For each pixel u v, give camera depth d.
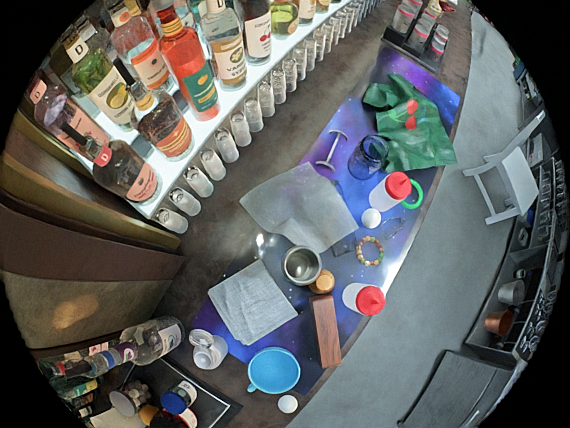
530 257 1.248
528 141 1.721
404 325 1.504
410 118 0.634
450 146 0.637
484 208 1.663
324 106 0.666
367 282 0.574
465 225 1.636
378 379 1.430
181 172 0.528
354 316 0.559
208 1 0.313
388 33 0.687
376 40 0.732
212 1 0.313
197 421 0.479
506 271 1.460
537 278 1.227
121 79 0.349
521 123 1.877
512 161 1.262
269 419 0.506
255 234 0.596
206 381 0.526
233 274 0.578
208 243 0.594
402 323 1.507
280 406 0.475
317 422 1.367
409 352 1.463
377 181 0.622
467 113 1.843
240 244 0.593
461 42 0.772
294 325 0.556
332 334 0.484
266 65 0.588
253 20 0.423
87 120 0.332
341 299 0.567
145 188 0.446
